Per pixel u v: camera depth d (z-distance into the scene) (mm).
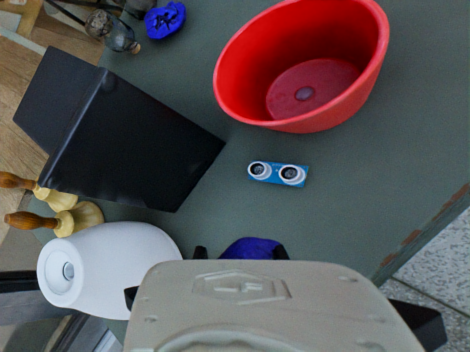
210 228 376
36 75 335
